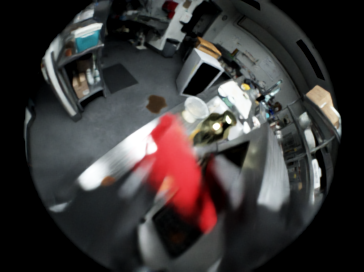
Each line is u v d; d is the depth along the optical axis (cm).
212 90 70.7
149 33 186.6
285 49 114.9
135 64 171.6
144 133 36.2
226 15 149.7
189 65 141.0
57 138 57.0
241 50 260.8
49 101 49.0
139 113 133.9
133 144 32.8
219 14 142.3
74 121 81.6
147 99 149.0
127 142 32.1
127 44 198.2
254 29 151.2
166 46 199.9
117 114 118.4
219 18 165.1
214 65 122.1
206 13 200.7
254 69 278.2
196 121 49.8
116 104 122.6
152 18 138.2
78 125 84.2
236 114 72.4
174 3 78.0
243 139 22.4
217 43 299.3
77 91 64.5
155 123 39.9
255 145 16.2
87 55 62.5
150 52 215.8
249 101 102.9
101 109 109.1
